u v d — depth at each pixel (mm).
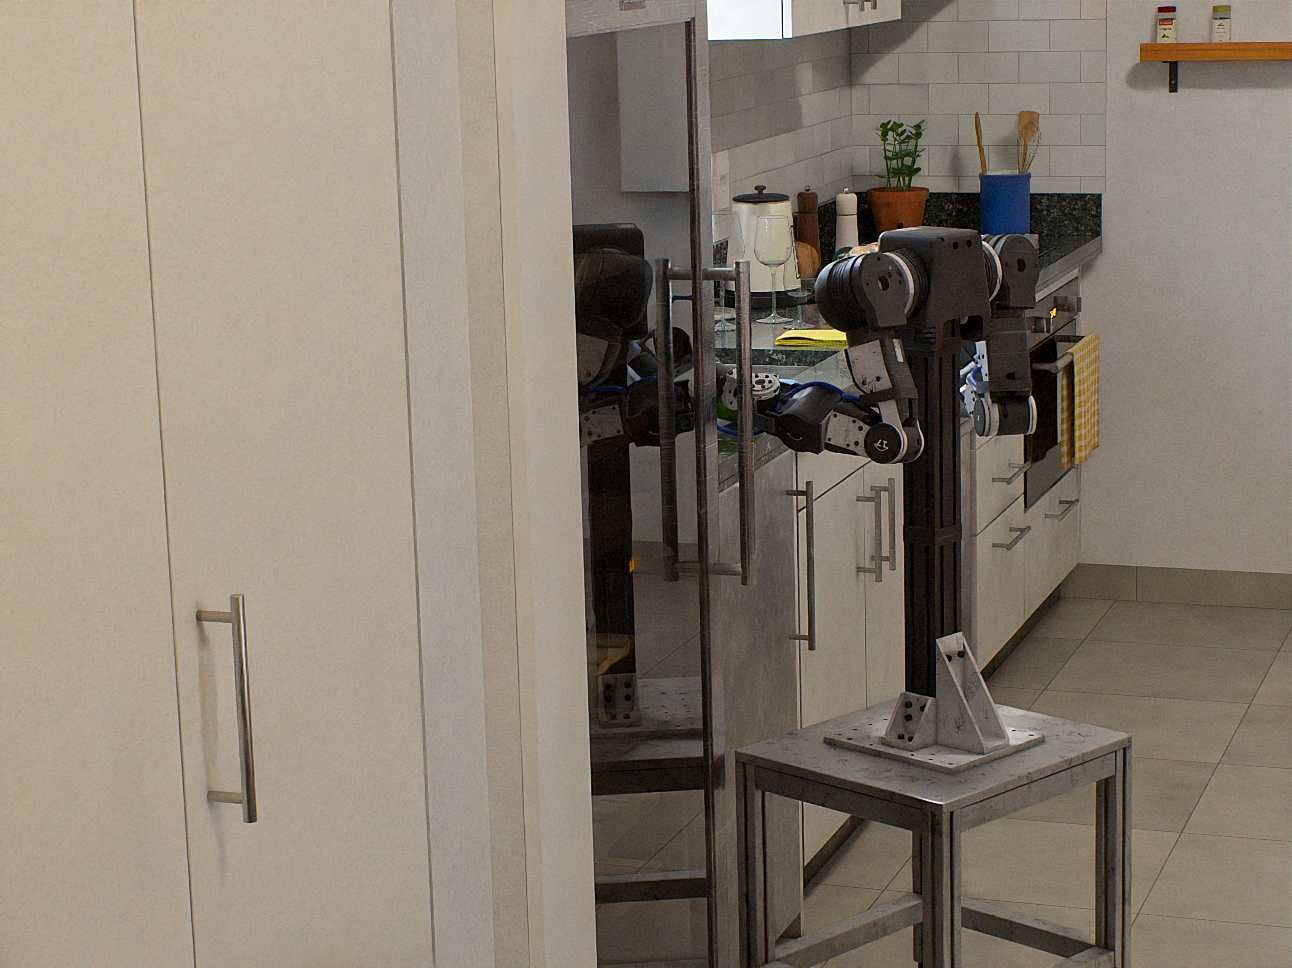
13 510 2129
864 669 5079
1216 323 6806
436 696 2882
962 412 5705
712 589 4010
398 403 2767
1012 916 4464
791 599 4622
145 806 2335
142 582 2315
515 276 2889
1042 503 6476
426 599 2848
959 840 3996
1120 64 6760
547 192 2946
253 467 2489
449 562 2898
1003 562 6117
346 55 2627
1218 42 6560
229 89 2418
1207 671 6359
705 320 3930
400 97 2739
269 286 2502
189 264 2366
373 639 2737
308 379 2582
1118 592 7021
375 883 2765
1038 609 6825
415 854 2852
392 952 2810
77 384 2207
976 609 5902
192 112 2359
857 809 4082
